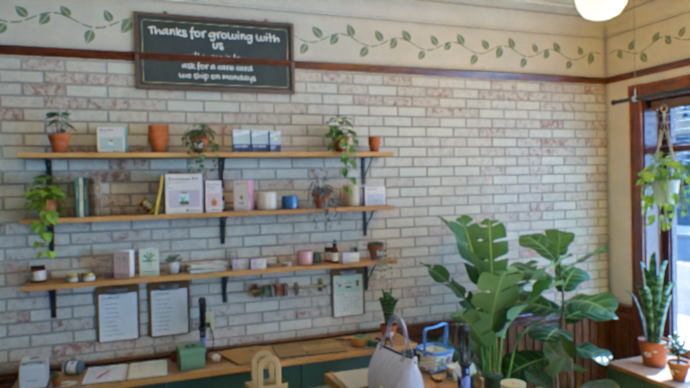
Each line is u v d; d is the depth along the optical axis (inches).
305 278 145.97
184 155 127.10
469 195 162.65
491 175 165.14
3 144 122.59
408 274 156.02
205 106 137.10
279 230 143.52
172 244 134.71
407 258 155.94
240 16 139.93
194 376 121.42
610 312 135.48
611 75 177.17
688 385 141.93
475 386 104.43
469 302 141.68
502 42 166.11
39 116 124.93
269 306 142.78
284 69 143.36
